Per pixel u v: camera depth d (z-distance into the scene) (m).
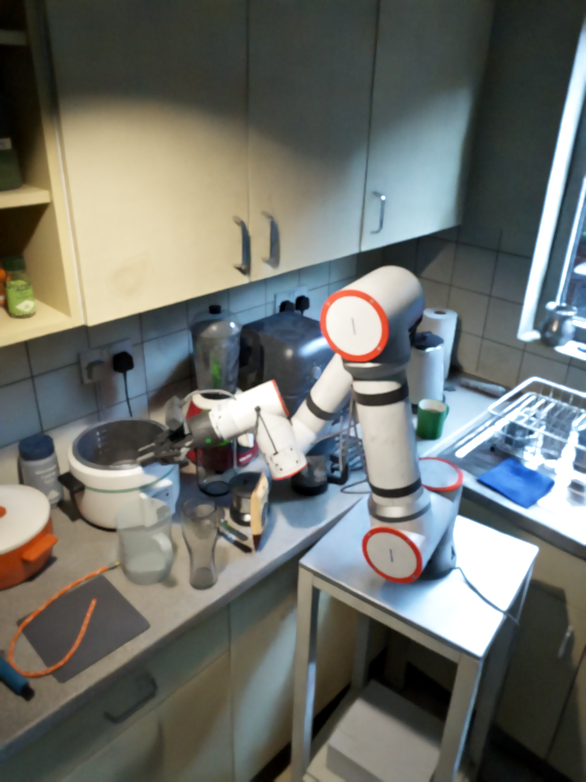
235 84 1.179
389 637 2.026
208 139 1.177
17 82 0.982
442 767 1.258
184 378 1.774
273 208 1.360
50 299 1.155
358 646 1.760
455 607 1.186
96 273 1.101
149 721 1.234
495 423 1.685
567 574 1.478
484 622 1.155
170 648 1.203
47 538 1.246
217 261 1.295
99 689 1.064
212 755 1.460
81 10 0.934
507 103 1.809
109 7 0.962
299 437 1.263
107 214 1.078
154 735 1.262
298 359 1.608
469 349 2.161
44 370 1.445
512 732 1.772
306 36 1.265
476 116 1.831
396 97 1.536
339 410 1.265
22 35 0.916
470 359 2.171
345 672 1.872
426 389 1.879
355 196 1.551
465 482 1.595
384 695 1.698
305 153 1.375
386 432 1.017
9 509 1.256
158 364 1.687
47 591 1.229
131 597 1.221
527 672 1.662
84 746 1.116
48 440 1.416
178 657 1.232
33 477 1.400
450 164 1.817
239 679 1.432
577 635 1.513
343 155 1.467
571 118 1.754
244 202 1.294
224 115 1.185
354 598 1.230
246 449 1.594
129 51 1.009
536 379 1.872
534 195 1.838
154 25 1.025
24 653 1.098
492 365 2.117
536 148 1.792
